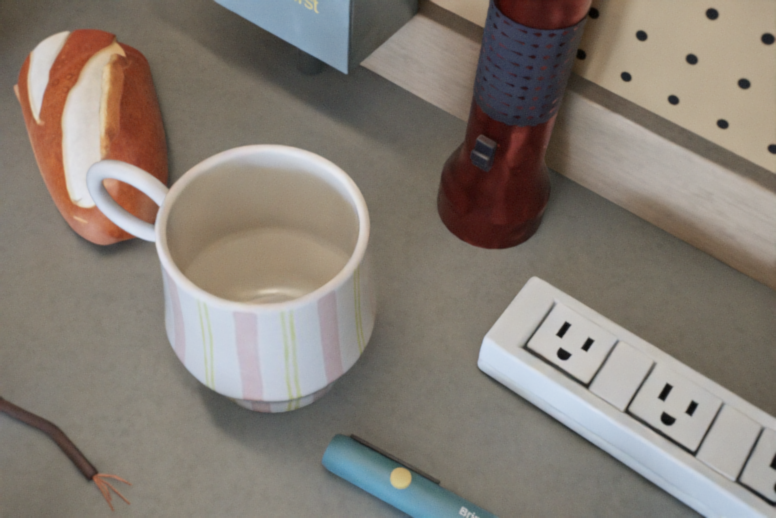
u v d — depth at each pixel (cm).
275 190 38.4
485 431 39.6
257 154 36.2
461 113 51.1
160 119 48.1
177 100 51.4
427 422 39.8
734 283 45.3
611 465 39.0
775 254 43.4
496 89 38.4
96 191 37.0
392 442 39.1
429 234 46.3
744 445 36.4
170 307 34.7
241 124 50.5
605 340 39.2
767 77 37.0
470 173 43.5
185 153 48.9
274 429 39.2
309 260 41.9
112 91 44.7
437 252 45.6
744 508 35.0
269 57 54.1
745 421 37.1
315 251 41.6
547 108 39.0
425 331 42.7
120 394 39.9
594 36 41.2
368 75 53.5
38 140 45.5
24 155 48.3
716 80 38.6
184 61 53.5
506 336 39.0
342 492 37.6
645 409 37.2
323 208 38.4
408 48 50.2
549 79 37.4
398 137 50.5
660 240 46.8
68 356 40.9
